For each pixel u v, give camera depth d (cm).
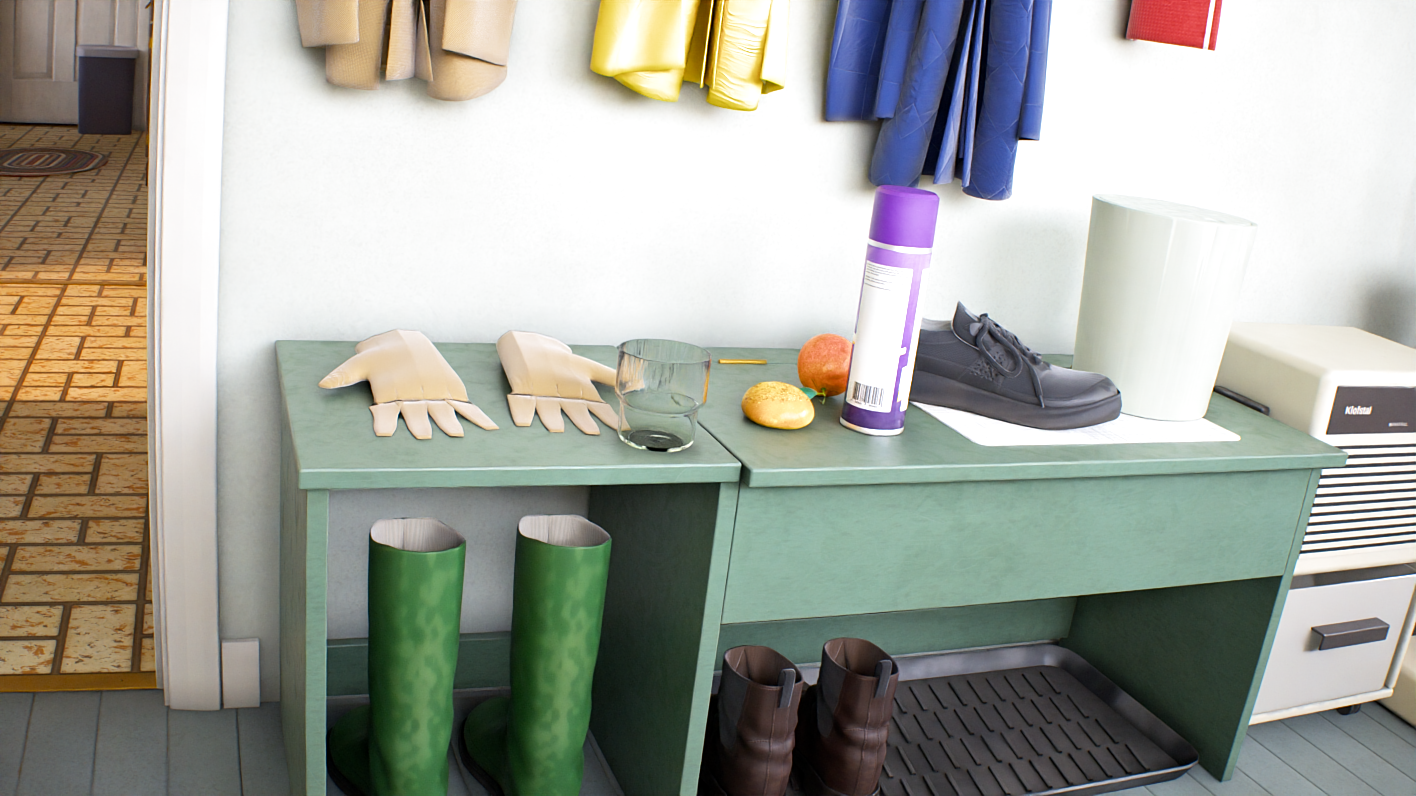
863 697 136.9
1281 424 150.6
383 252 140.8
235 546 145.0
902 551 126.1
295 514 117.0
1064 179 168.3
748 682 133.2
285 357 131.2
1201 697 160.6
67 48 664.1
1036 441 131.4
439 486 106.3
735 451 118.4
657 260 152.1
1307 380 150.6
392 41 123.5
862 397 127.3
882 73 147.3
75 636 160.1
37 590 170.4
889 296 123.9
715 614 120.9
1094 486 132.4
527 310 148.6
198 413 137.6
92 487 207.7
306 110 133.3
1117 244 142.2
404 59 126.2
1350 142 184.6
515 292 147.4
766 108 150.9
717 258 154.7
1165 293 139.8
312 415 114.6
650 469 112.4
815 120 153.5
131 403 250.6
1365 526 158.2
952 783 150.7
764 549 120.5
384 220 139.7
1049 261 171.4
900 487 123.7
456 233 143.0
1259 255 184.5
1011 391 136.6
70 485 207.2
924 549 127.0
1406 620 169.9
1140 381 143.7
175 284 133.0
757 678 143.0
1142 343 142.4
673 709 128.0
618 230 149.4
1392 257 195.2
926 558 127.4
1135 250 140.5
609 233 149.1
